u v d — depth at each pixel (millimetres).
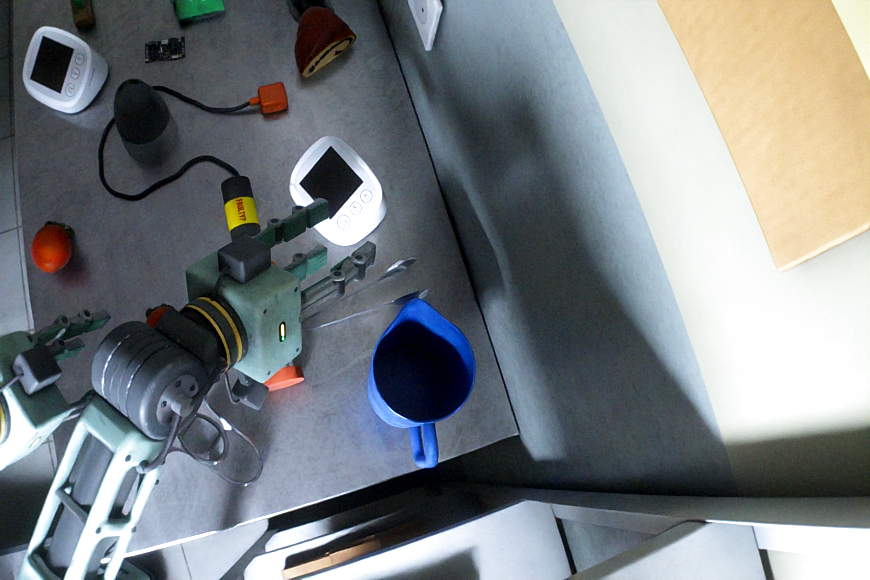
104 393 449
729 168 335
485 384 835
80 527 430
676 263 410
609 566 359
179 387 451
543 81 526
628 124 422
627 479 553
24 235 790
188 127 867
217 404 777
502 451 935
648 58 379
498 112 637
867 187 229
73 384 753
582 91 469
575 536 717
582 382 603
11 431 477
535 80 539
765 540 355
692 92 348
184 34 905
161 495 737
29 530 1426
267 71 907
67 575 412
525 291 691
